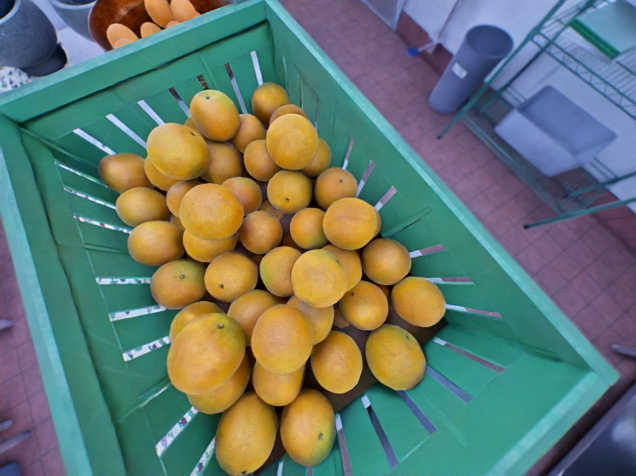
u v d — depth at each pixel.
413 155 0.194
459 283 0.238
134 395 0.185
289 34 0.252
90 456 0.135
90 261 0.221
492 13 1.221
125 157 0.296
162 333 0.254
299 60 0.274
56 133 0.260
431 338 0.306
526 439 0.137
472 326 0.261
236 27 0.267
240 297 0.253
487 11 1.234
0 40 0.405
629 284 1.199
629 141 1.051
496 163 1.418
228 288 0.242
